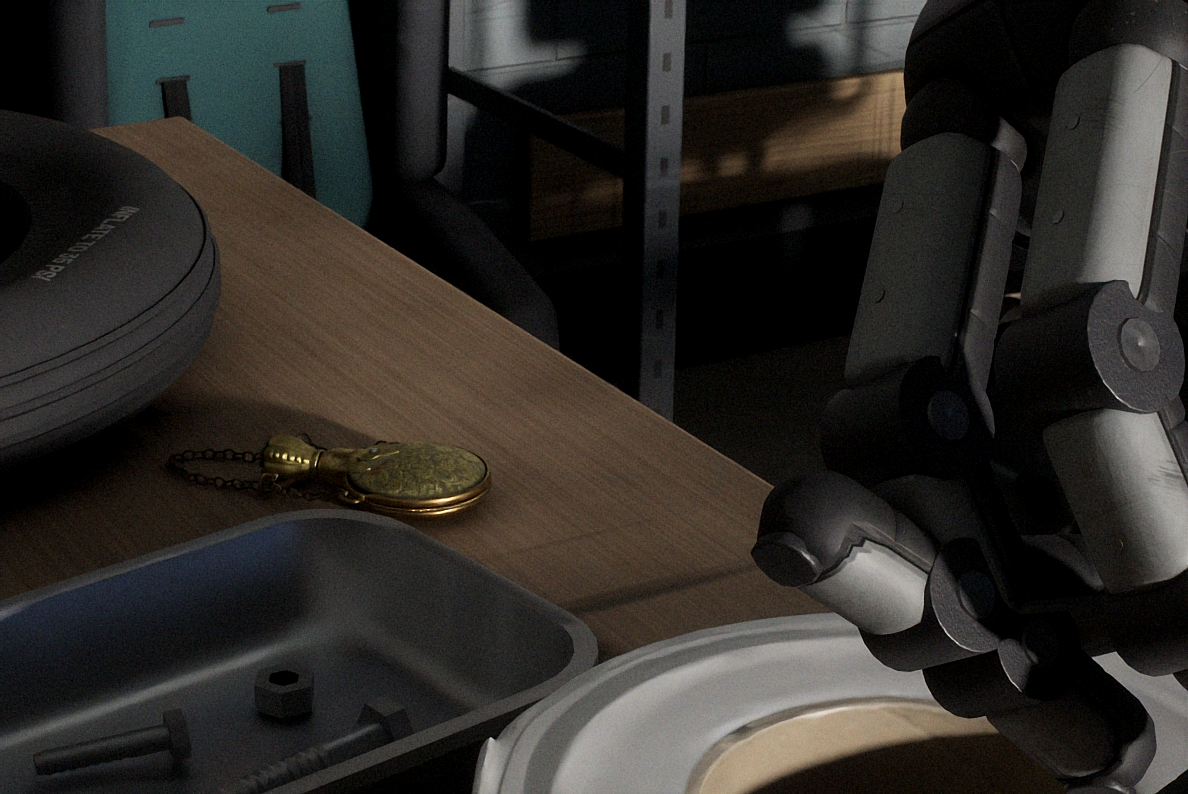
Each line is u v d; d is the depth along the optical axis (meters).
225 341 0.775
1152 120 0.315
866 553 0.320
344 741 0.519
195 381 0.743
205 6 2.328
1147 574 0.302
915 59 0.361
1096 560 0.309
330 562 0.586
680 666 0.469
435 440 0.705
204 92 2.340
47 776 0.522
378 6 2.386
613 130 2.748
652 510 0.664
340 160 2.427
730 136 2.838
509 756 0.438
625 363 2.327
